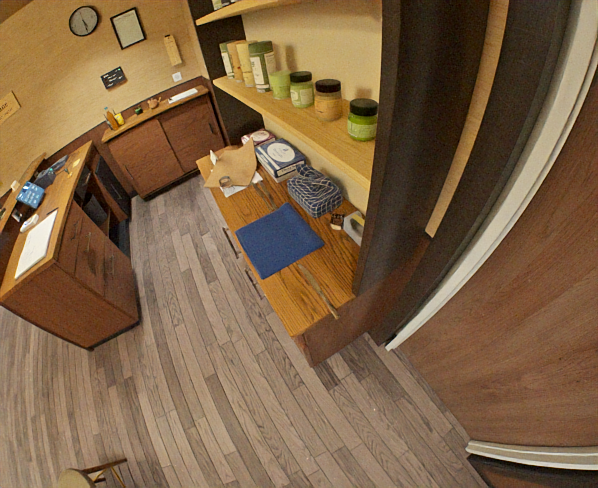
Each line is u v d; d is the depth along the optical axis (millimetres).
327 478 834
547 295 347
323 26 475
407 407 1015
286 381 1218
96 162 1861
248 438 1018
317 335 708
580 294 263
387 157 278
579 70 129
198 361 1334
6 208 985
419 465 786
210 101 2331
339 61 508
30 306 873
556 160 255
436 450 817
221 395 1189
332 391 1149
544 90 217
